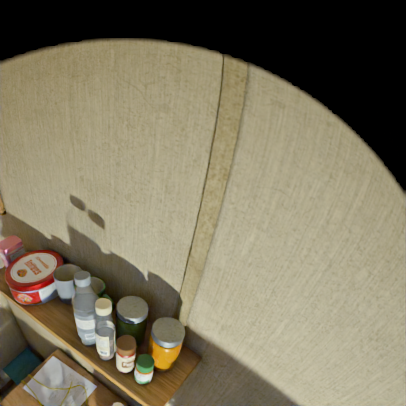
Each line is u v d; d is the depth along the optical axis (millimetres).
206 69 147
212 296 491
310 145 166
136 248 535
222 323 524
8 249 714
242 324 486
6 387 2126
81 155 412
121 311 560
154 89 220
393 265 185
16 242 728
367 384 332
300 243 288
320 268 290
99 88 254
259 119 183
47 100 314
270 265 353
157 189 386
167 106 240
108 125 321
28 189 601
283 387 513
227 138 235
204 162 293
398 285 194
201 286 493
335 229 231
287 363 463
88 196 499
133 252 551
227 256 400
